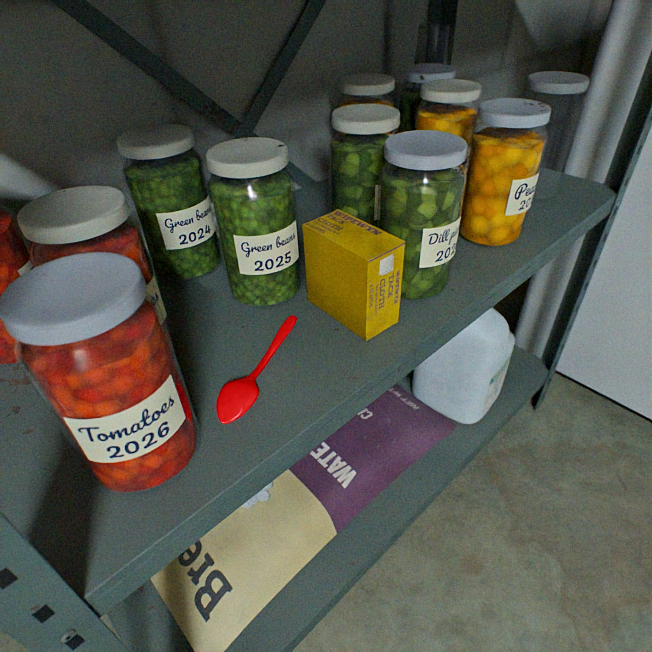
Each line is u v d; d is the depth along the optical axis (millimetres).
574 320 924
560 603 756
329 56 725
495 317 771
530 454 975
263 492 682
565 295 916
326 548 718
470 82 647
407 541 842
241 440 393
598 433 1011
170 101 590
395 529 738
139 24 528
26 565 253
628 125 711
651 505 880
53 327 251
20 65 472
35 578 262
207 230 561
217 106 627
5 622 261
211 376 453
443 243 488
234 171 433
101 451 313
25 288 281
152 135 508
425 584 785
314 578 684
